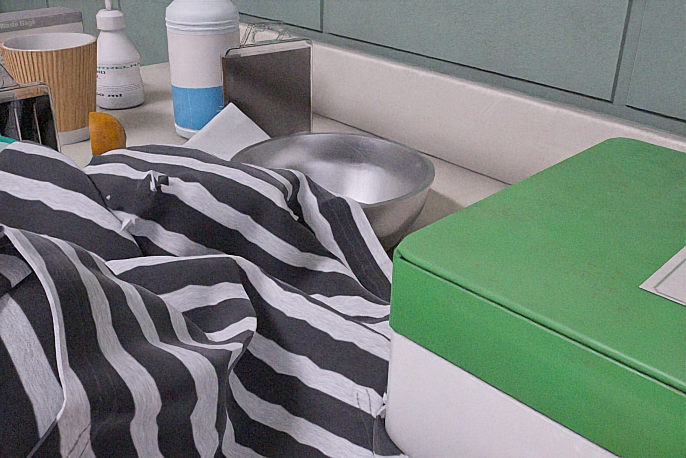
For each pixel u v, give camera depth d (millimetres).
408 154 588
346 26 814
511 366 251
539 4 613
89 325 272
